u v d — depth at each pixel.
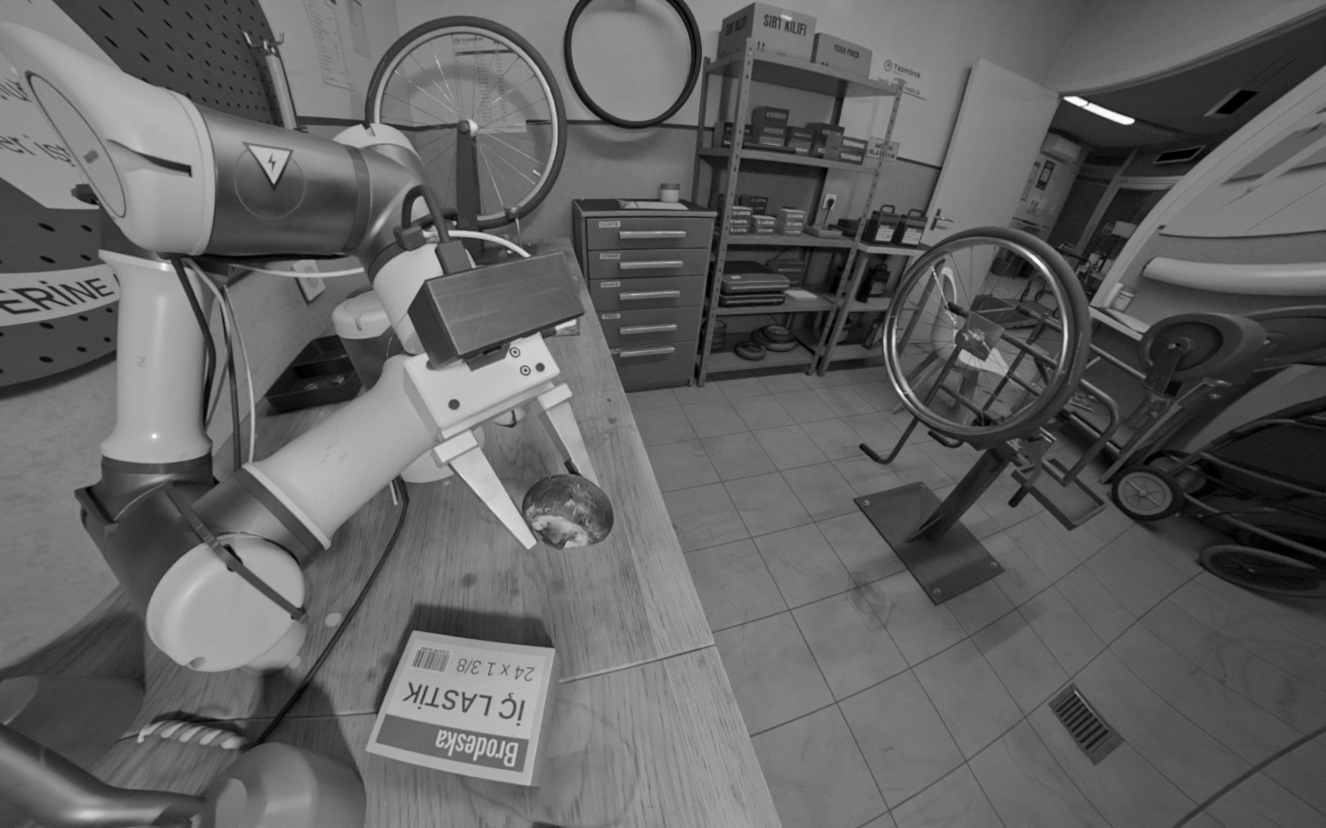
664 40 1.376
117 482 0.148
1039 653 0.979
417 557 0.340
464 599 0.311
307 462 0.194
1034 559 1.272
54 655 0.223
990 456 1.076
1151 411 0.537
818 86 1.478
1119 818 0.650
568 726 0.241
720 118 1.645
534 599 0.316
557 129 1.004
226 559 0.135
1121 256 1.569
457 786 0.205
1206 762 0.732
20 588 0.223
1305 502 1.189
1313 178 1.128
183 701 0.208
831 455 1.751
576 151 1.611
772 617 1.135
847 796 0.751
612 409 0.540
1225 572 1.131
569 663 0.276
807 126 1.696
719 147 1.614
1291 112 1.157
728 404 2.057
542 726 0.216
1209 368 0.451
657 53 1.408
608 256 1.551
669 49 1.405
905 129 1.825
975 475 1.135
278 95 0.484
